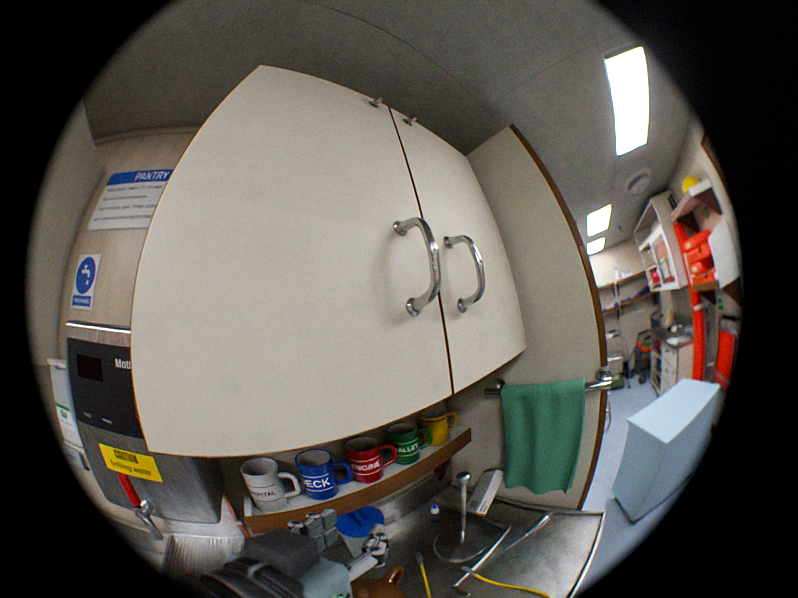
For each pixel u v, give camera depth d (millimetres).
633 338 1518
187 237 107
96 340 76
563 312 353
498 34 188
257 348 124
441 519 337
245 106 154
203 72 179
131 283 214
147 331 75
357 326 174
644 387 933
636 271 1525
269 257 146
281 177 167
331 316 164
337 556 208
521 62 259
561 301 358
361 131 260
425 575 133
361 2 136
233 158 139
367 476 326
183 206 106
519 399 360
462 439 451
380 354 179
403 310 208
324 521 113
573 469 192
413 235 250
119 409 77
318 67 321
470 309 280
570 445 230
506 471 325
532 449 292
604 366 247
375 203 228
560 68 211
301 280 157
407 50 296
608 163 544
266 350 127
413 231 253
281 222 158
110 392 74
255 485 205
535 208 405
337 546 247
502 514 279
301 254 162
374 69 357
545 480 230
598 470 544
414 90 437
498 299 348
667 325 724
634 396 975
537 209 401
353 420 147
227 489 214
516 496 324
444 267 269
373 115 300
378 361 176
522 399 355
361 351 170
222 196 129
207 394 93
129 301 205
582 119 375
